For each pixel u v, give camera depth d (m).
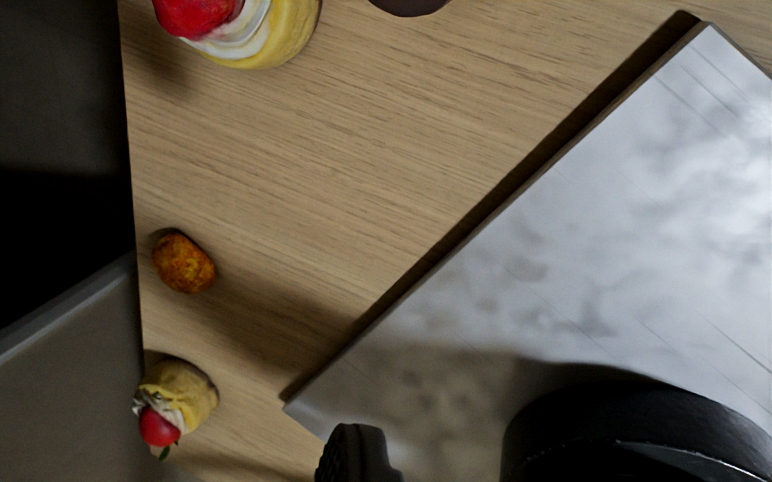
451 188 0.264
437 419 0.350
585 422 0.263
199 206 0.337
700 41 0.184
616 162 0.216
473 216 0.269
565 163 0.224
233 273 0.362
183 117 0.301
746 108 0.190
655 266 0.235
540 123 0.231
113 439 0.633
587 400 0.275
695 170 0.207
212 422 0.494
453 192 0.265
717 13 0.188
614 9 0.198
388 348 0.328
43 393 0.660
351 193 0.288
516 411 0.319
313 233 0.314
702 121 0.197
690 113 0.197
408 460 0.390
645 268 0.237
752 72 0.183
